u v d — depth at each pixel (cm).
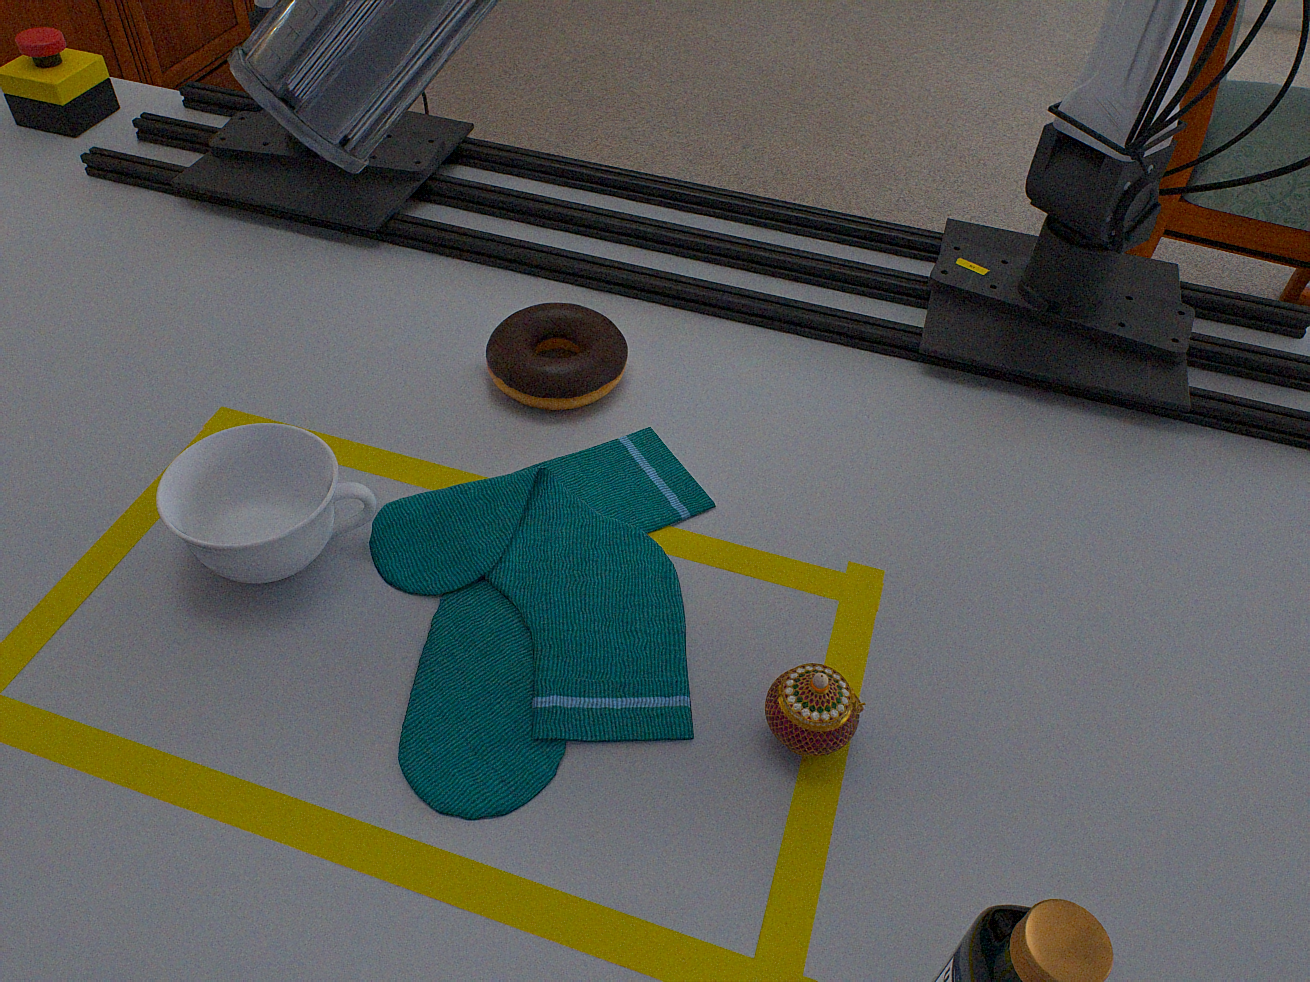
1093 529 68.6
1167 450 74.4
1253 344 83.9
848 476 71.0
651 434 72.5
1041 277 78.6
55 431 70.3
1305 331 84.2
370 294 82.9
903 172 249.9
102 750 54.0
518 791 53.2
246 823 51.6
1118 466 73.0
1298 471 73.5
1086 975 34.8
